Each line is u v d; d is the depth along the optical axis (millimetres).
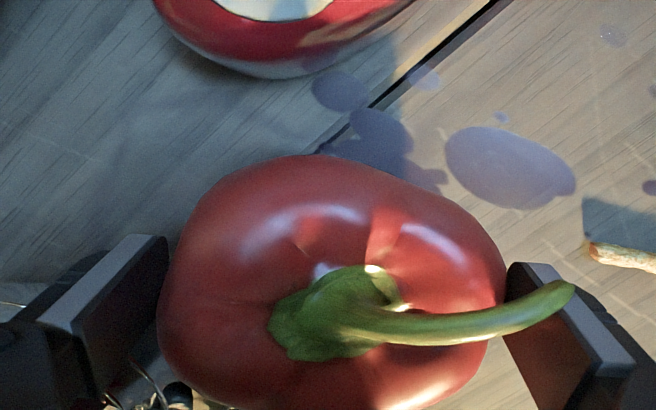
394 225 95
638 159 145
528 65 138
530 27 135
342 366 102
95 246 168
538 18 134
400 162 149
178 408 150
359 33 109
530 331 92
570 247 156
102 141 155
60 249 169
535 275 96
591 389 73
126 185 159
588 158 146
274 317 97
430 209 97
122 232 165
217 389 96
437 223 96
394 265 99
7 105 153
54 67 148
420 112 145
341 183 92
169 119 151
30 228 167
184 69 145
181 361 95
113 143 155
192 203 160
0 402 55
